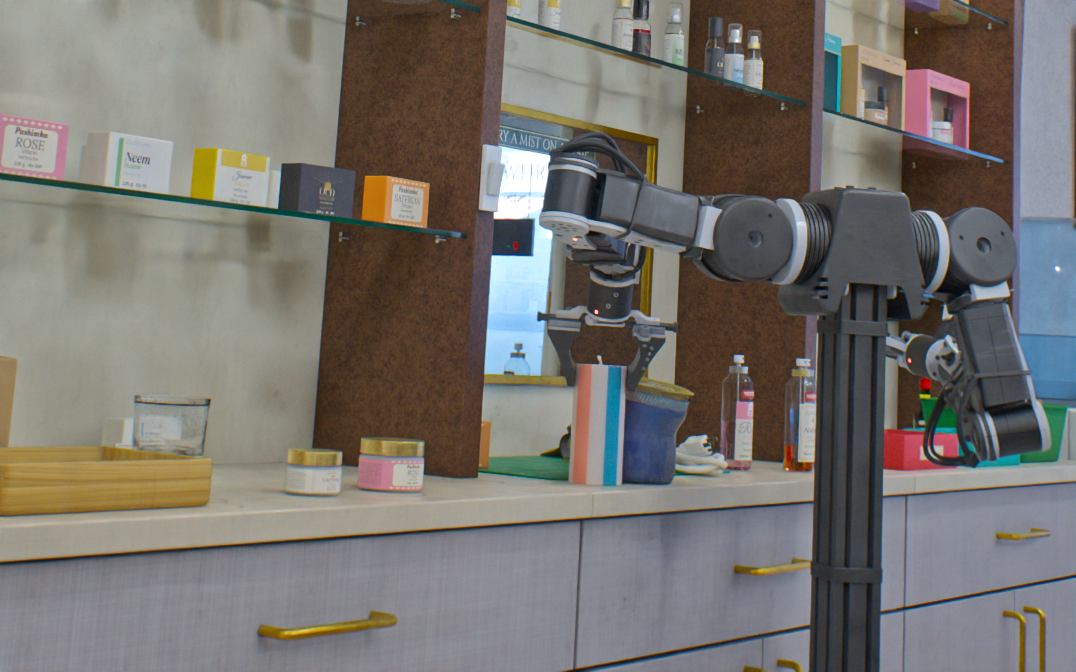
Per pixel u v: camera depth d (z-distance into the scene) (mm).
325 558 1808
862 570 2094
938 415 2312
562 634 2117
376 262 2407
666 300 3141
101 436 2132
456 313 2311
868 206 2148
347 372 2401
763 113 3138
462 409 2277
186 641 1655
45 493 1581
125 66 2200
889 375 3820
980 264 2189
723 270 2109
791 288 2175
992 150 3821
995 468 3172
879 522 2113
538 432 2819
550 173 2079
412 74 2432
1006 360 2160
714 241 2091
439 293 2334
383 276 2395
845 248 2129
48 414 2073
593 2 3023
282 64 2419
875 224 2148
